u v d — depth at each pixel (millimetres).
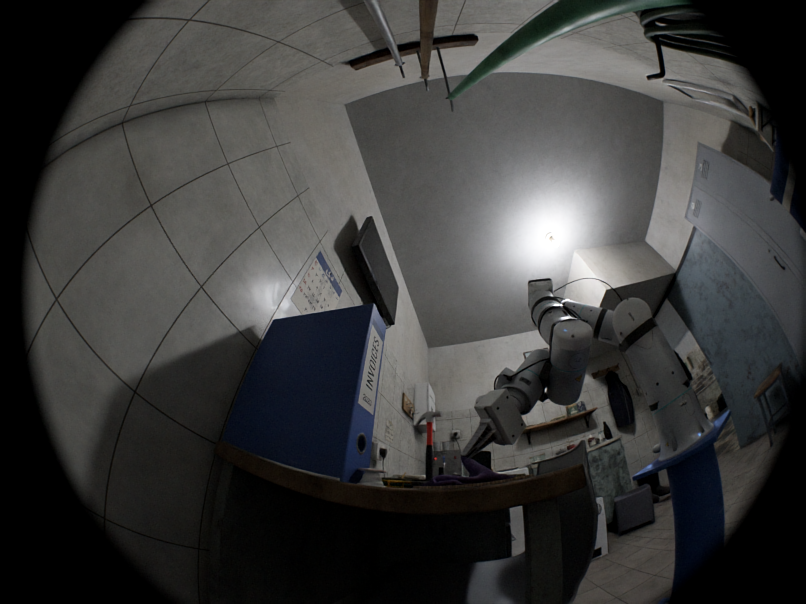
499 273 2142
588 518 180
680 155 815
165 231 231
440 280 2219
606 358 2097
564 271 2091
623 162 1245
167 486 110
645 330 359
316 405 297
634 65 322
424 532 520
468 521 525
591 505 187
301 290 671
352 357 354
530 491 154
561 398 453
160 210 214
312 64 391
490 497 162
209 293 339
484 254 2005
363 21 247
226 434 266
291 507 304
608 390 1766
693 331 1031
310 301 711
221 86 241
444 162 1482
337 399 300
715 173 391
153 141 156
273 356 395
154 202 197
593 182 1437
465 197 1659
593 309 597
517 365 2462
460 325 2665
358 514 514
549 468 445
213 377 310
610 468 1016
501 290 2288
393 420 1238
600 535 490
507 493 160
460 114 1236
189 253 292
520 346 2637
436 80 1076
